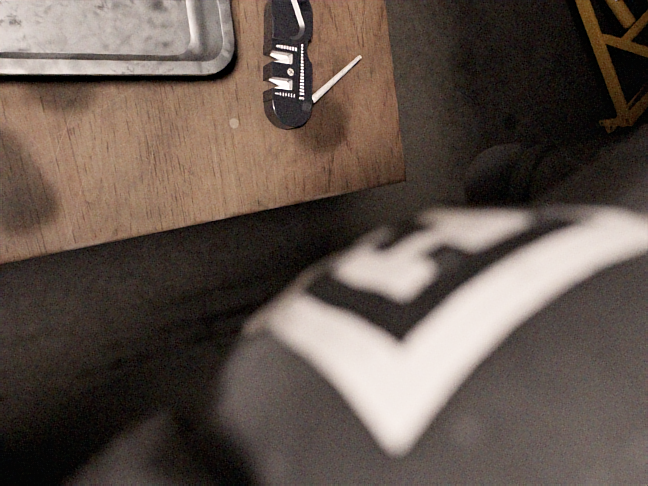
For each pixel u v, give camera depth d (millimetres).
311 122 357
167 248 1247
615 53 2087
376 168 389
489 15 1719
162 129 307
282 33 324
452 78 1662
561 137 1966
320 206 1455
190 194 319
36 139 275
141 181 304
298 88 333
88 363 1181
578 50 1969
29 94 272
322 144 363
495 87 1764
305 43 333
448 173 1691
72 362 1163
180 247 1263
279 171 348
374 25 377
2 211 270
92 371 1187
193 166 318
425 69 1602
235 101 328
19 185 273
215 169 326
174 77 308
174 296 1266
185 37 308
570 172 96
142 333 1236
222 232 1314
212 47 302
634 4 2119
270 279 1395
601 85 2061
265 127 340
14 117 269
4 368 1098
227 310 1340
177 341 1281
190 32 309
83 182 288
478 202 112
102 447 1213
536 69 1860
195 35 310
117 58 289
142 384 1247
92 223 292
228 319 1344
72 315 1154
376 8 376
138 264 1216
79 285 1156
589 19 1774
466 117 1709
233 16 323
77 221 288
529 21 1818
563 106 1955
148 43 298
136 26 294
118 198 298
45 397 1143
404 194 1605
